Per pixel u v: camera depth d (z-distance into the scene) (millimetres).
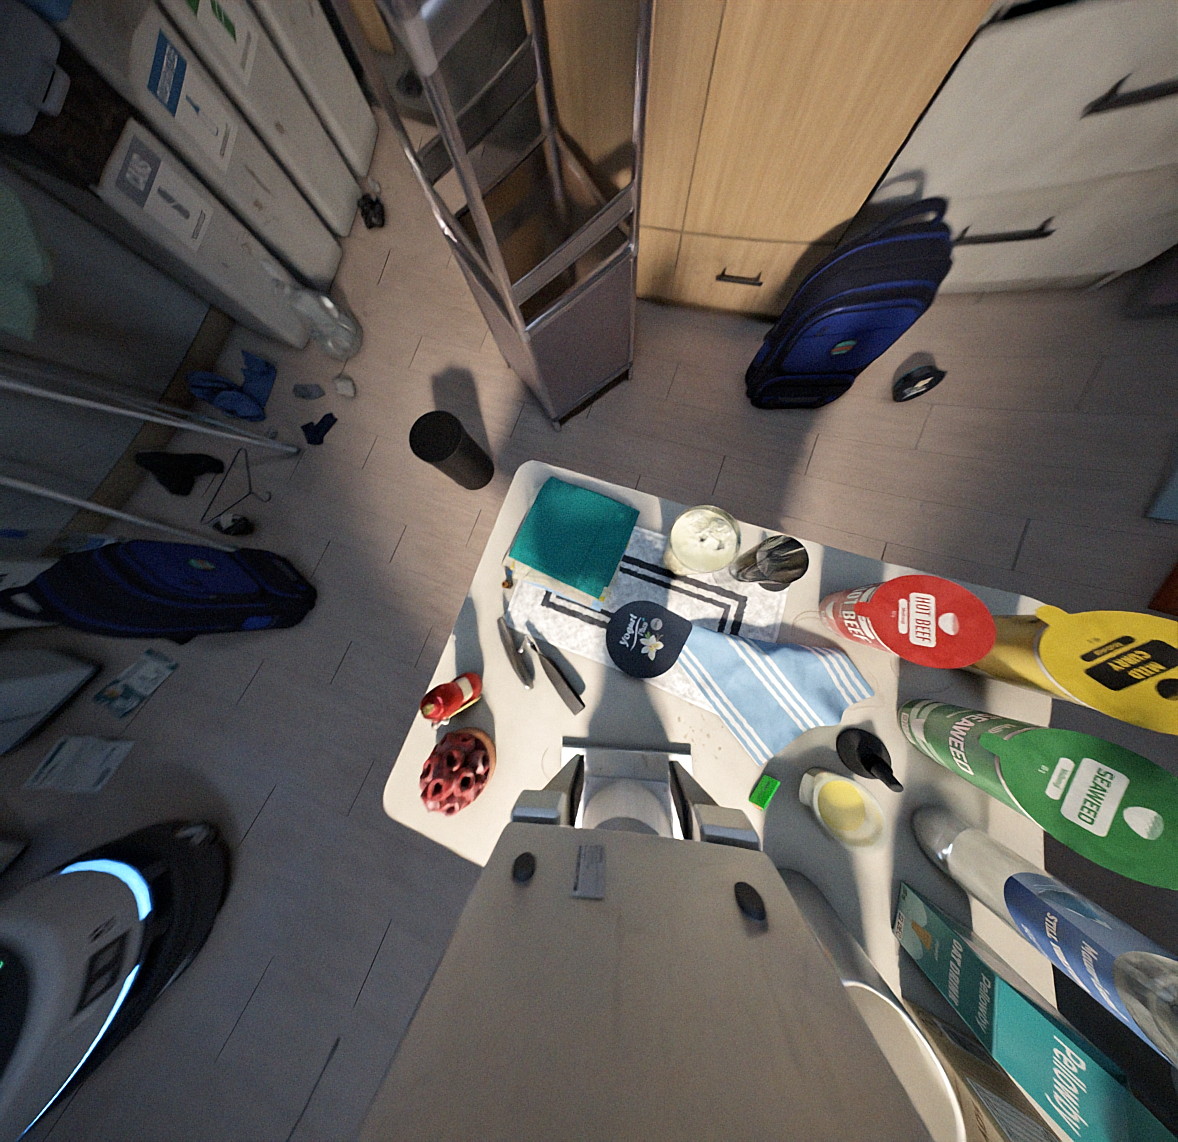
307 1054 1098
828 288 876
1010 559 1073
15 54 1043
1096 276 1161
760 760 423
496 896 76
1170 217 1034
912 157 950
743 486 1202
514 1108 52
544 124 936
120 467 1457
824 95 834
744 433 1235
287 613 1254
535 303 871
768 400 1183
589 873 80
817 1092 55
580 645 471
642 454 1271
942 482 1128
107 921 1013
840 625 399
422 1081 54
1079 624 326
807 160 906
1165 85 868
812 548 459
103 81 1111
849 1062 58
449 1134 51
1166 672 318
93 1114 1150
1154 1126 293
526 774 456
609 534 481
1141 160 938
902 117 839
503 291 753
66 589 954
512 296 766
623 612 412
